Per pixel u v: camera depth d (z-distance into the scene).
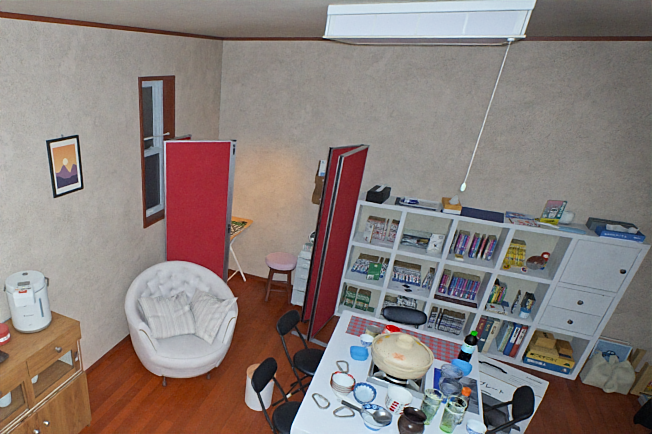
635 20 1.804
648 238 3.053
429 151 3.499
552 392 3.245
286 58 3.746
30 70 2.222
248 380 2.956
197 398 3.114
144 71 3.049
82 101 2.595
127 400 3.082
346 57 3.520
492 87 3.142
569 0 1.299
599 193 3.086
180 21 2.337
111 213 3.110
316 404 2.100
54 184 2.537
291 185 4.181
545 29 2.342
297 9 1.676
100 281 3.191
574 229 3.021
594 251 2.992
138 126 3.142
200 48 3.637
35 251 2.554
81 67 2.523
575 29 2.301
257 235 4.585
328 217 3.217
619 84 2.819
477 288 3.600
